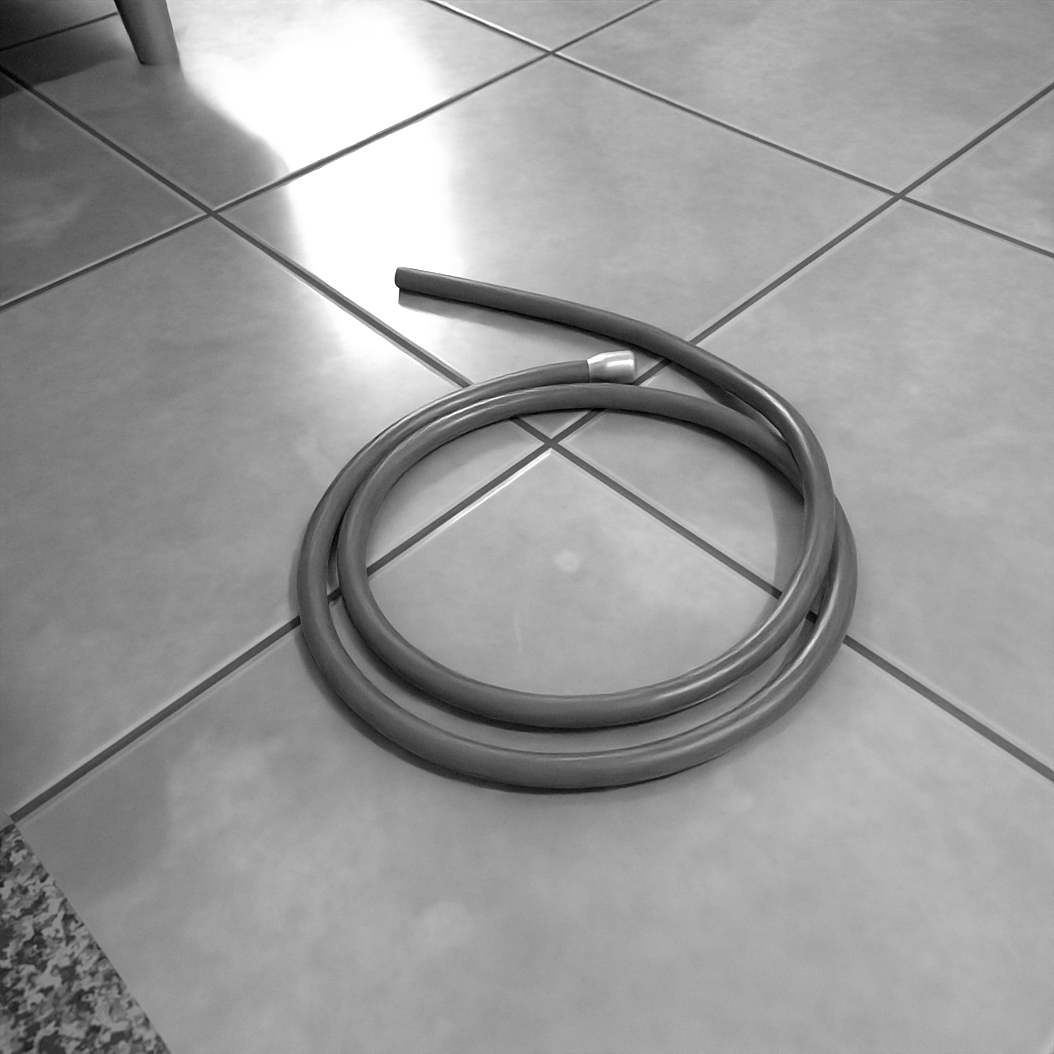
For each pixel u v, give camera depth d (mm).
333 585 473
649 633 448
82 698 437
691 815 392
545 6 881
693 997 350
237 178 715
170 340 598
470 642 448
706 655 439
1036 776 399
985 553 472
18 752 422
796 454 487
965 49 794
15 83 812
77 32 869
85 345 597
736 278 619
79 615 467
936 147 706
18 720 432
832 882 374
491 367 573
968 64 779
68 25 878
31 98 796
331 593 470
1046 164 685
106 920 375
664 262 633
